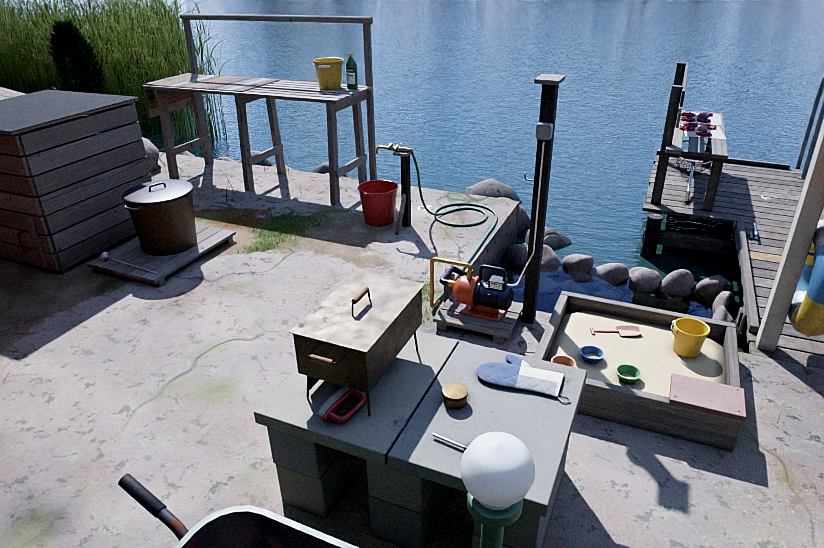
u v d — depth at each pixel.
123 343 2.853
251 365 2.690
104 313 3.100
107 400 2.480
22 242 3.491
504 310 2.865
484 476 1.075
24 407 2.440
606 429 2.299
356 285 1.930
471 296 2.861
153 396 2.502
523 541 1.592
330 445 1.699
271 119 4.835
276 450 1.867
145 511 1.972
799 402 2.415
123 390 2.538
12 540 1.865
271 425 1.772
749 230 3.950
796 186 4.717
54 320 3.042
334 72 4.306
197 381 2.590
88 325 2.998
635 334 2.698
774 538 1.845
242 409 2.426
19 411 2.418
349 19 4.300
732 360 2.415
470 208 4.311
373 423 1.728
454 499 2.011
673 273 3.969
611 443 2.232
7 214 3.427
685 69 4.654
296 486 1.923
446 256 3.648
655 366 2.489
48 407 2.440
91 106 3.518
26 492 2.040
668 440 2.240
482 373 1.898
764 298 3.161
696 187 4.695
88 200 3.554
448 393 1.773
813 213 2.405
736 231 3.943
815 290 2.360
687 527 1.892
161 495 2.033
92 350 2.803
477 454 1.099
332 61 4.440
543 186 2.621
